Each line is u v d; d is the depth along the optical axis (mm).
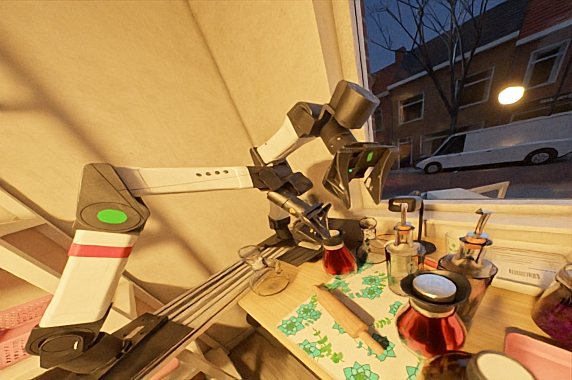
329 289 469
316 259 637
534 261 436
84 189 225
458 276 227
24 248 551
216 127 847
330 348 318
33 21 489
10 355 391
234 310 1120
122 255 277
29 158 526
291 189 446
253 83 738
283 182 414
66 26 525
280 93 691
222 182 336
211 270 968
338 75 592
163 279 822
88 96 576
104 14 566
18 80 491
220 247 977
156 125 701
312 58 551
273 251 698
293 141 384
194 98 767
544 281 373
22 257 342
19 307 526
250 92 775
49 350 250
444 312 214
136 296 737
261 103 776
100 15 561
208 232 918
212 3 634
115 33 588
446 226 622
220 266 999
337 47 564
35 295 583
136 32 619
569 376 231
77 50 545
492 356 115
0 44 465
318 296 408
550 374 236
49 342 248
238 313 1146
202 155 830
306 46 541
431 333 231
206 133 823
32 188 540
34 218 512
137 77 641
